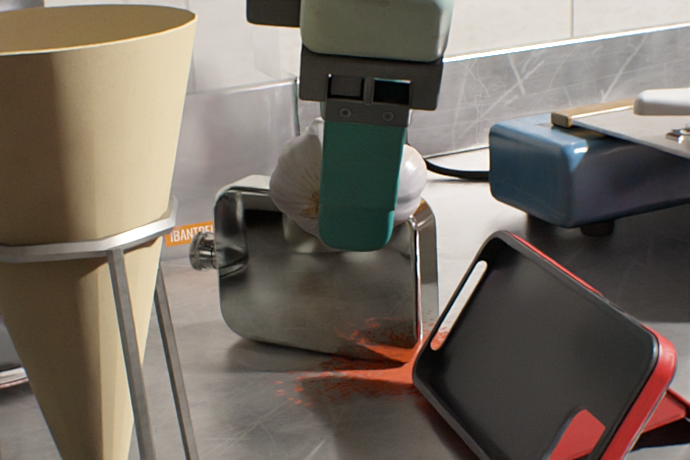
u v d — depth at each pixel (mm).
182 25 438
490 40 1004
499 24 1004
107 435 447
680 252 764
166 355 493
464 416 566
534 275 567
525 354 547
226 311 671
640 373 464
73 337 425
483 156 988
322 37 460
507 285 582
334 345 644
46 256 406
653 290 709
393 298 620
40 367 433
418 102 479
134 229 416
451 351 599
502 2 1001
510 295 577
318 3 450
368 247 547
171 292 746
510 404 541
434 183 926
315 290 639
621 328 500
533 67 1010
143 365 650
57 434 448
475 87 992
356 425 575
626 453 469
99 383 436
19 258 405
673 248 771
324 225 539
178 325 698
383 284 620
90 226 407
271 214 639
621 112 807
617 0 1046
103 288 419
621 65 1045
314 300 641
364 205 525
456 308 700
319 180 551
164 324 487
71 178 397
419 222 610
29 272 413
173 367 495
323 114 491
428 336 603
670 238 788
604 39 1032
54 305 418
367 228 538
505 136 818
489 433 545
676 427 558
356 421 579
